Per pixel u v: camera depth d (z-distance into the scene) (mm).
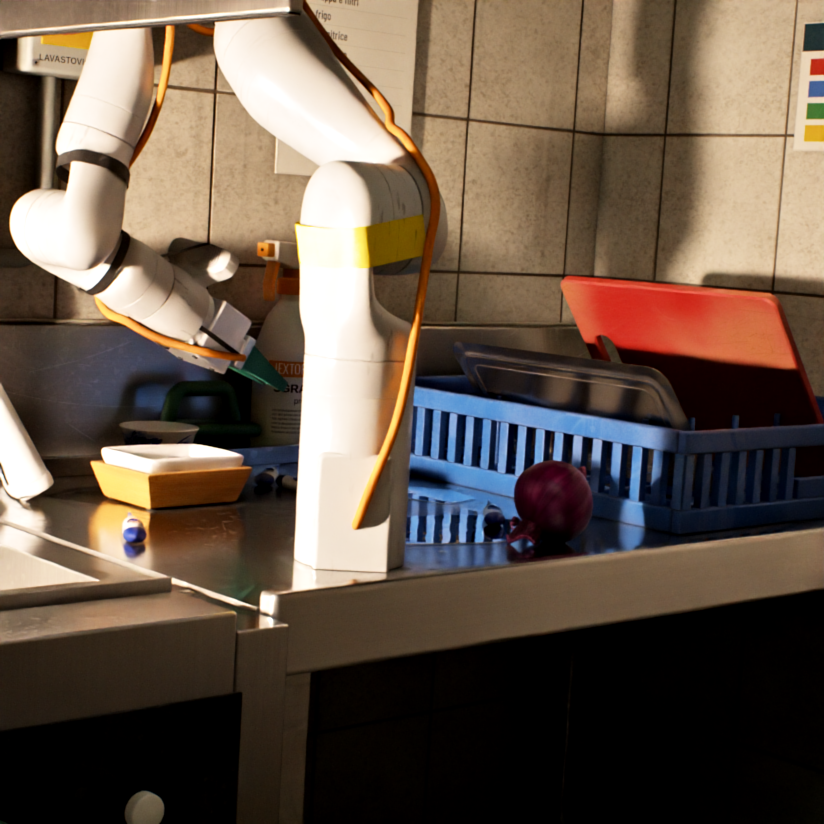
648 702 2430
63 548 1449
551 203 2404
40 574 1405
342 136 1480
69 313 1935
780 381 1942
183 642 1172
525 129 2354
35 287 1904
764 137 2248
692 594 1560
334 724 2270
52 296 1919
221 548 1479
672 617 2392
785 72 2219
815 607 2213
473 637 1387
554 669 2439
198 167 2021
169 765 1174
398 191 1393
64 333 1907
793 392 1939
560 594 1447
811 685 2222
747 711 2300
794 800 2248
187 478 1650
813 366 2202
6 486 1682
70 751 1121
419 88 2223
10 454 1627
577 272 2456
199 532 1545
